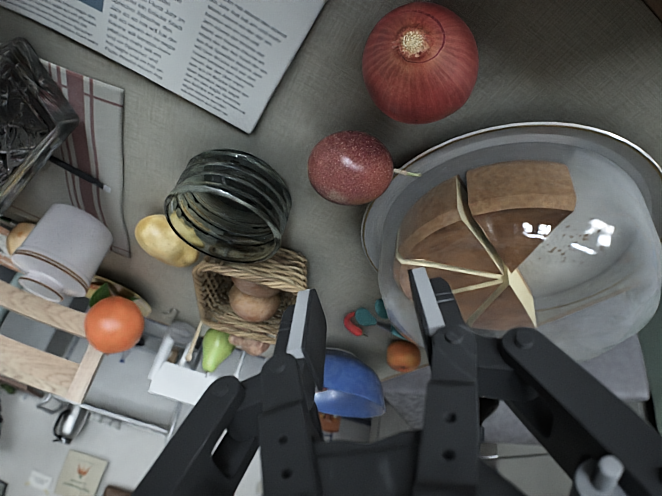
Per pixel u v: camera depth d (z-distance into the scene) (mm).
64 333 2399
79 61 290
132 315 601
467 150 296
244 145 343
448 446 74
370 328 636
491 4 211
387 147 317
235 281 465
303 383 117
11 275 1836
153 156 376
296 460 81
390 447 84
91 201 460
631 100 238
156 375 825
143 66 279
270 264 442
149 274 613
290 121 312
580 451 77
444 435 77
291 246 469
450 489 65
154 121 336
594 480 68
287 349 122
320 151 281
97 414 2141
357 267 483
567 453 83
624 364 823
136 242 531
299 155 342
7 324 2079
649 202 299
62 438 2114
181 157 370
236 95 290
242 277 416
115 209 465
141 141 360
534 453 1678
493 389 104
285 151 341
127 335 587
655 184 278
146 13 242
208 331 723
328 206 394
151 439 2543
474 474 68
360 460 83
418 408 1170
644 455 64
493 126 282
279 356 119
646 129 253
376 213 376
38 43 278
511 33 223
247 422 113
